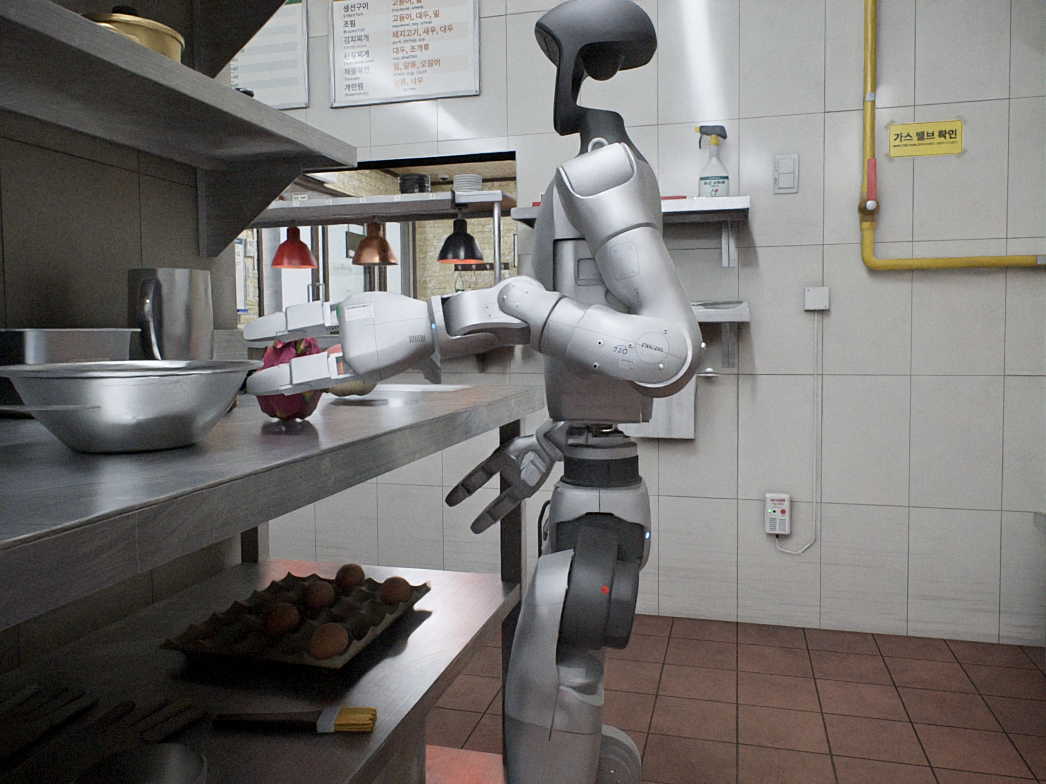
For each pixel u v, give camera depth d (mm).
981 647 2338
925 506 2400
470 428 983
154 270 1115
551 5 2620
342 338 738
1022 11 2270
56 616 1118
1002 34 2286
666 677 2157
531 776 812
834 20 2400
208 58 1406
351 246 7303
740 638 2424
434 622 1158
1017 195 2296
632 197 741
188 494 480
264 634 1057
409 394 1182
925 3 2334
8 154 1042
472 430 991
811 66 2423
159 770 712
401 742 869
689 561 2592
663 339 696
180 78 961
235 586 1333
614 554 826
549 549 1033
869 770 1694
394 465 766
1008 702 1994
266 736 836
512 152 2700
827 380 2455
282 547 2981
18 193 1057
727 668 2210
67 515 409
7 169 1041
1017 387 2320
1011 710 1952
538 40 929
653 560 2622
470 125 2712
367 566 1439
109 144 1209
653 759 1746
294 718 853
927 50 2338
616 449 901
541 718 801
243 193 1401
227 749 810
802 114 2436
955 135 2328
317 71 2850
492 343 761
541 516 2588
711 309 2381
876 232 2398
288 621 1051
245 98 1087
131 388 580
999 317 2324
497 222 2620
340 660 970
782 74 2446
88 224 1170
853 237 2416
